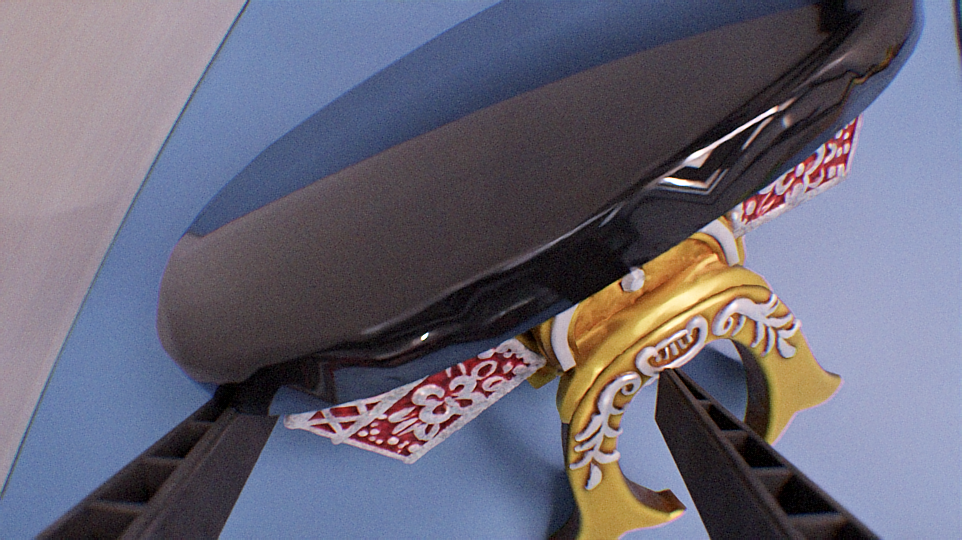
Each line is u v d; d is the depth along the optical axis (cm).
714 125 11.5
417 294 11.5
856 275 23.7
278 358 12.1
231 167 24.8
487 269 11.2
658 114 12.5
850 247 23.8
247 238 16.6
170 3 21.3
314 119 21.3
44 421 24.0
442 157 15.1
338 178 16.8
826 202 24.0
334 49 25.2
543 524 23.1
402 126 17.5
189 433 12.9
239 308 14.0
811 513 10.7
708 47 13.7
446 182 14.1
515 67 17.2
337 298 12.6
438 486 23.3
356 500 23.4
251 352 12.5
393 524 23.2
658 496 21.6
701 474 13.2
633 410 23.4
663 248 11.7
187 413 23.9
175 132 25.0
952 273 23.5
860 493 22.8
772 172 11.8
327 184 16.8
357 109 20.1
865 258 23.7
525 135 14.2
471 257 11.7
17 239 19.4
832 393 22.1
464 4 25.2
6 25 15.2
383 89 20.5
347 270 13.2
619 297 16.6
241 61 25.3
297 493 23.4
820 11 12.9
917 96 24.3
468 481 23.3
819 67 11.4
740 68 12.5
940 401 23.0
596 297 16.3
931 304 23.5
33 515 23.6
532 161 13.2
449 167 14.6
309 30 25.3
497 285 11.3
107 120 21.2
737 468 11.6
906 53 12.7
